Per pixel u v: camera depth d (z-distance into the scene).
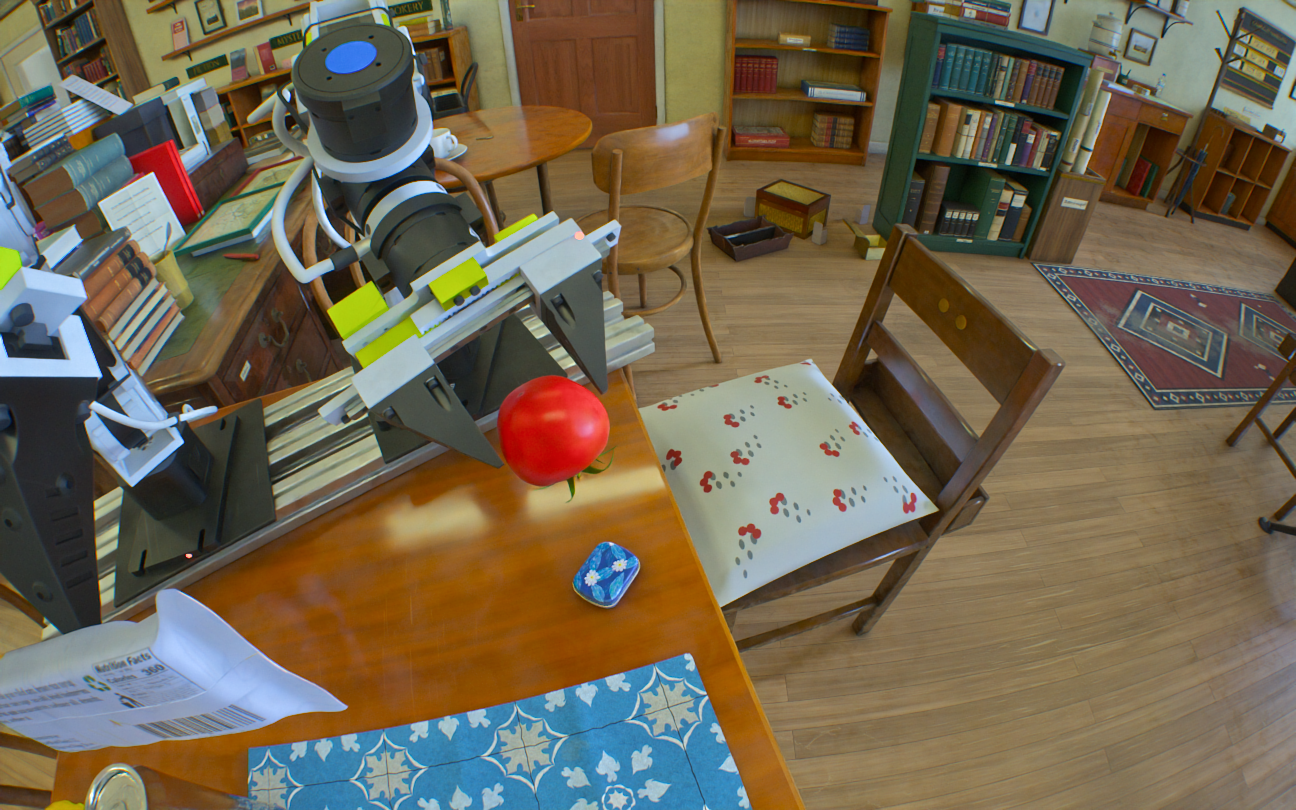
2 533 0.069
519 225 0.315
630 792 0.347
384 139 0.234
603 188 1.207
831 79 3.112
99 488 0.756
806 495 0.742
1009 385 0.648
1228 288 2.428
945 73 1.814
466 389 0.582
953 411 0.762
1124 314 2.112
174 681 0.082
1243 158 2.830
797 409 0.848
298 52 2.715
